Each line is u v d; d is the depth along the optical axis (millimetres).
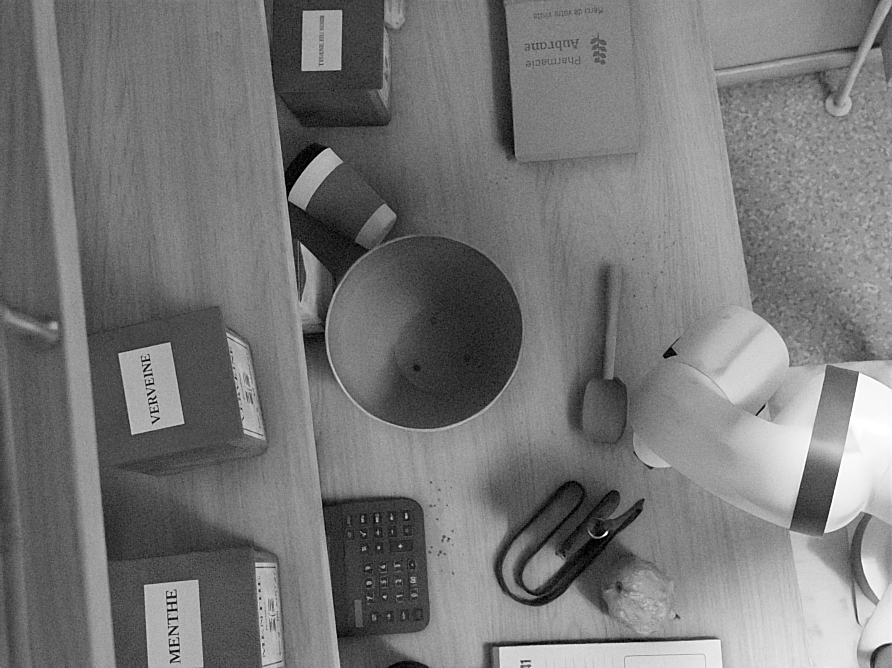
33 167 544
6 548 476
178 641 1067
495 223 1568
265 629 1128
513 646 1495
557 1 1566
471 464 1536
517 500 1526
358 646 1522
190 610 1069
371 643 1521
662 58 1575
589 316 1544
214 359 1093
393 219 1545
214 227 1244
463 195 1576
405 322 1558
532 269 1557
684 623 1492
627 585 1435
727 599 1491
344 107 1529
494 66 1592
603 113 1545
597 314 1544
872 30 2087
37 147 545
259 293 1232
